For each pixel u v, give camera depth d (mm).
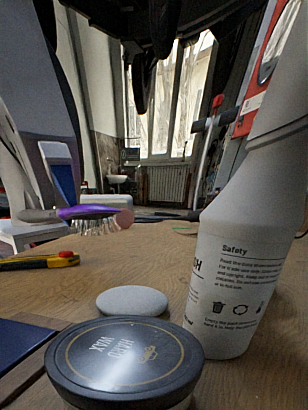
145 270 407
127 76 6433
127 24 4059
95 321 189
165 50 3113
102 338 173
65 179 303
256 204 131
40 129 291
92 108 5935
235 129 2683
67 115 297
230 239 146
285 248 149
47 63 293
